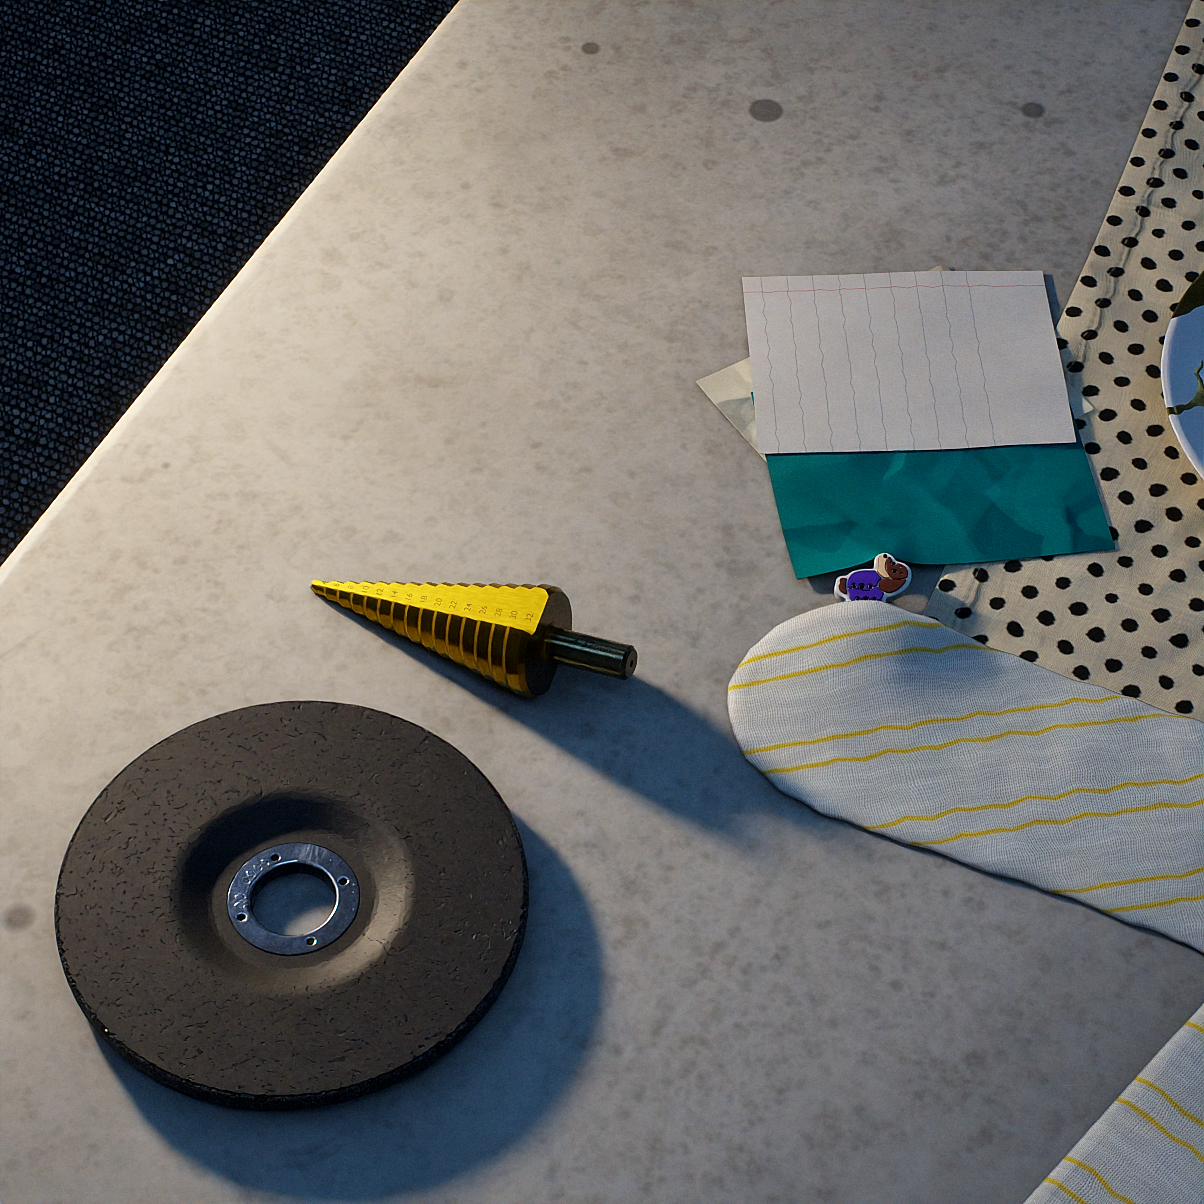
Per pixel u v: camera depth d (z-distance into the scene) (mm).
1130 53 975
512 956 738
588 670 788
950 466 855
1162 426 866
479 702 801
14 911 756
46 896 759
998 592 826
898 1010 740
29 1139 715
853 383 875
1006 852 768
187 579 827
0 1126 717
